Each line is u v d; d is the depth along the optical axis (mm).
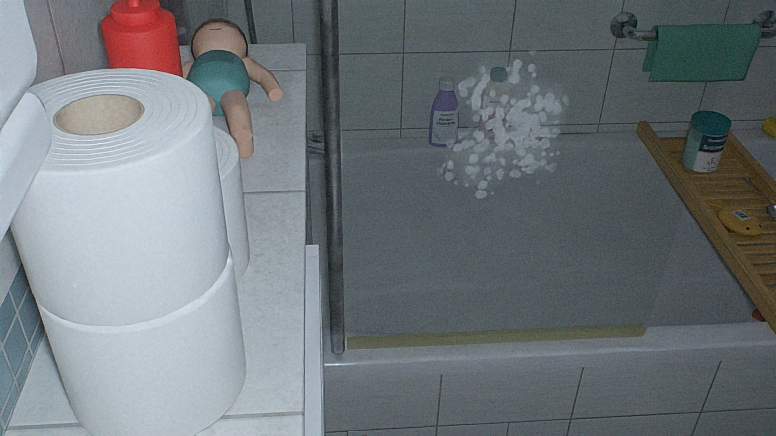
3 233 261
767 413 1462
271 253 613
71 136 375
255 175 705
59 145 368
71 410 482
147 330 408
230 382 476
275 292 575
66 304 400
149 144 370
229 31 840
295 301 568
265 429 473
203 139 389
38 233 374
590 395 1391
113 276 386
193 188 390
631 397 1403
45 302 409
